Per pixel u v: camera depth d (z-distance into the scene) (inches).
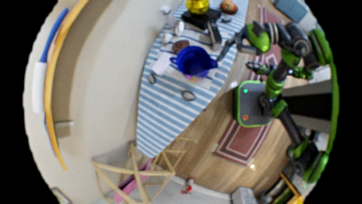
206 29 14.03
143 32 14.52
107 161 18.42
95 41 7.78
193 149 48.93
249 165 40.12
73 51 5.43
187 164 49.62
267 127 38.37
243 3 11.64
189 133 49.60
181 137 46.34
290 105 14.78
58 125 5.30
